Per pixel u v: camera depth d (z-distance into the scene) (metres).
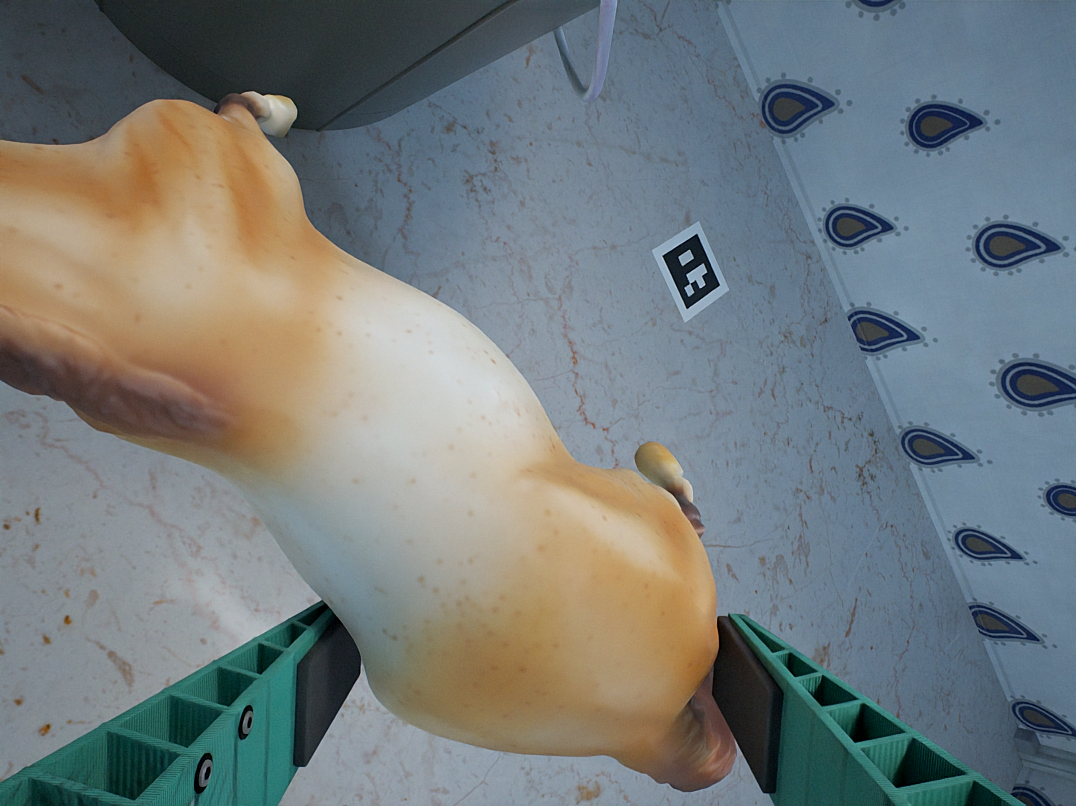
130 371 0.092
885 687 0.680
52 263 0.089
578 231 0.522
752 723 0.112
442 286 0.457
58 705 0.330
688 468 0.562
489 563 0.103
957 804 0.077
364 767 0.404
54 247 0.090
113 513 0.348
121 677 0.344
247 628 0.377
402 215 0.446
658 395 0.551
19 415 0.331
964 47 0.517
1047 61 0.489
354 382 0.105
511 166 0.494
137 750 0.076
